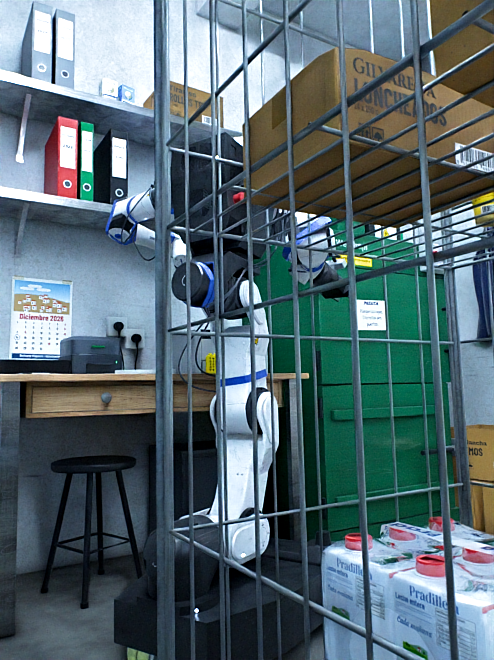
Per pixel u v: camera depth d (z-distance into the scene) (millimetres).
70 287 2327
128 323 2444
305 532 530
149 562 1313
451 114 688
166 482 822
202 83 2783
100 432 2328
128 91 2311
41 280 2268
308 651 517
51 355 2256
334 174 685
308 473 2237
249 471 1580
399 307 2457
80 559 2231
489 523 2479
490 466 2558
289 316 2393
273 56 3043
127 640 1338
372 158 641
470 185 734
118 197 2171
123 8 2599
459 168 668
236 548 1415
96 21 2521
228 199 1518
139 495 2385
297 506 2103
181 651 1246
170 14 2729
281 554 1667
